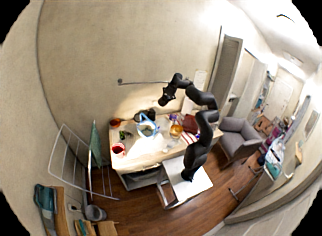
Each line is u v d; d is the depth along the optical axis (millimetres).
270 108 3366
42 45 349
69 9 298
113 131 1029
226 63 1109
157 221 946
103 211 869
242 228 445
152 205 1133
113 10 501
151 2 550
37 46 314
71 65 629
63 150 883
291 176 328
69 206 528
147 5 562
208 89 1397
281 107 2740
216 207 1081
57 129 836
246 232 323
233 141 1576
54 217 205
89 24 496
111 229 625
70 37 480
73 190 784
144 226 869
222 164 1735
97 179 1292
